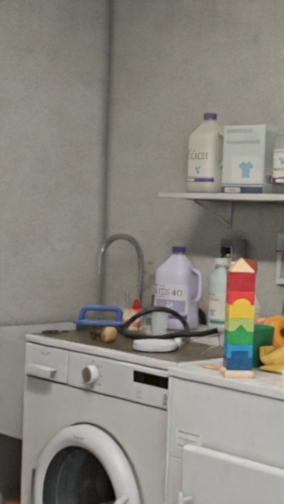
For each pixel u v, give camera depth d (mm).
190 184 3156
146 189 3599
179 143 3470
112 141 3729
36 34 3481
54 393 2737
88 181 3702
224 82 3309
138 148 3625
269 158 2971
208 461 2192
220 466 2166
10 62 3410
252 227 3233
